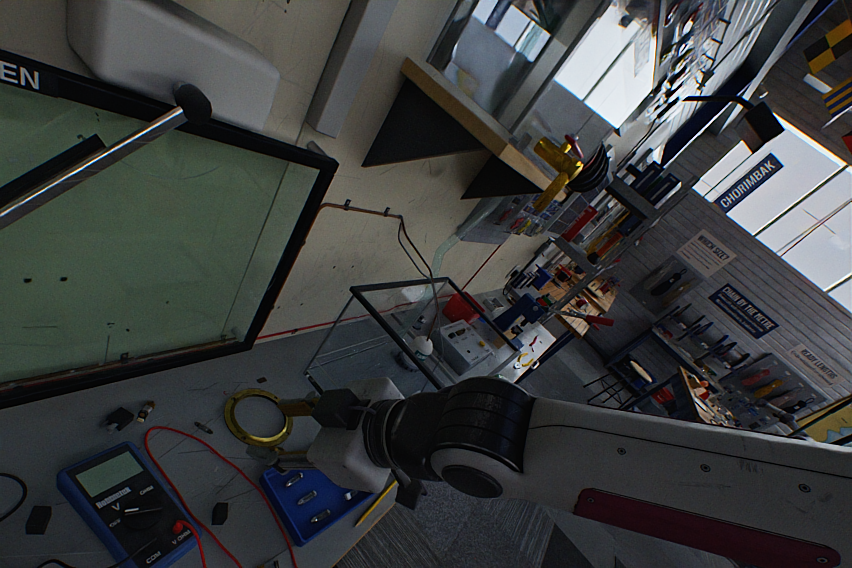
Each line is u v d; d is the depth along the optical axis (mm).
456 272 1347
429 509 1929
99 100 268
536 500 248
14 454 443
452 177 797
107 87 269
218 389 660
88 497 428
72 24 254
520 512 2341
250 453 433
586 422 229
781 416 3590
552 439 230
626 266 6043
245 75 320
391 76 486
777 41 2869
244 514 547
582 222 2030
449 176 785
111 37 247
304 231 531
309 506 608
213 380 667
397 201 724
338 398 331
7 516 404
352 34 388
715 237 5360
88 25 244
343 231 681
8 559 385
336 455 312
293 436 685
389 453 311
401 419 301
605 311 3809
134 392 572
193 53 283
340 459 308
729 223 5245
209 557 487
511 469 240
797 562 185
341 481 346
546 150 509
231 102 329
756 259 5184
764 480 186
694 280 5590
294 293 730
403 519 1793
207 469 559
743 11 2248
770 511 184
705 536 199
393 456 293
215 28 304
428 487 2028
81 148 280
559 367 4717
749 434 208
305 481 634
